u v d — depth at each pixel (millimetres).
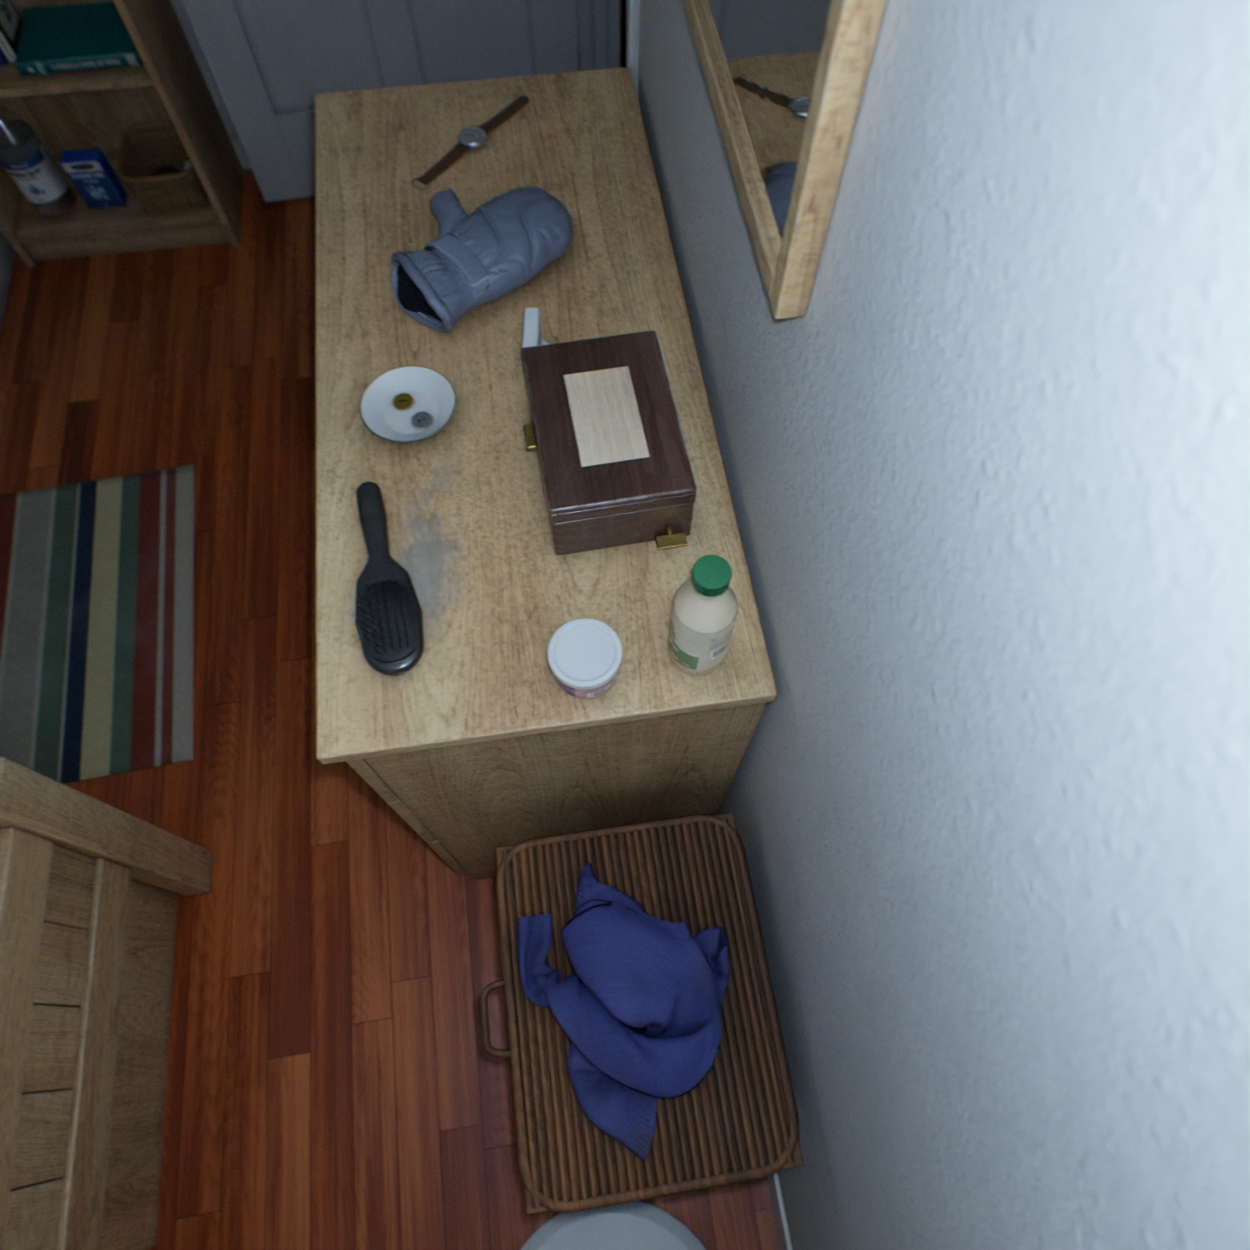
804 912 956
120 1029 1366
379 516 955
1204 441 291
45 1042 1114
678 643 847
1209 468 291
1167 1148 362
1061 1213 461
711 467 1008
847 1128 891
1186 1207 355
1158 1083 362
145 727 1739
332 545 959
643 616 927
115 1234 1283
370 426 998
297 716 1756
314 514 1955
